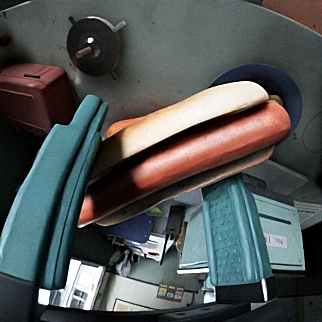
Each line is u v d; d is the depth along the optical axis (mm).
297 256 246
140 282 2189
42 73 251
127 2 179
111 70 266
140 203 95
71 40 222
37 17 195
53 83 261
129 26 209
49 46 244
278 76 203
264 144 63
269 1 281
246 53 206
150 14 191
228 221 79
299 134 283
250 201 79
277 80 210
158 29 207
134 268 2313
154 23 201
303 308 1766
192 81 266
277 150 331
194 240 386
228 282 65
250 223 71
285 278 243
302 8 260
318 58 169
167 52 235
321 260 1901
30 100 257
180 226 578
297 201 452
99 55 242
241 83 58
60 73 273
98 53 238
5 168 433
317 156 307
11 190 473
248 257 60
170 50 231
